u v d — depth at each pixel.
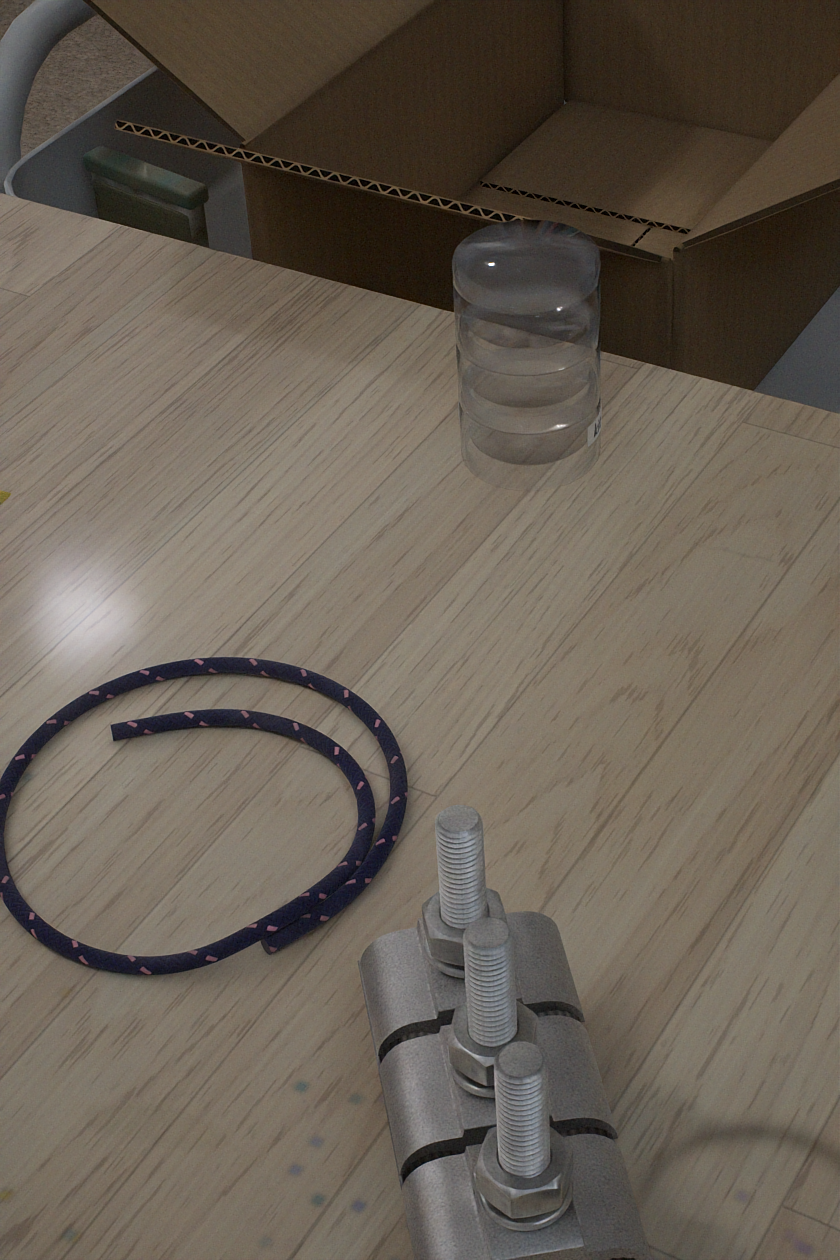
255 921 0.535
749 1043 0.498
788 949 0.519
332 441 0.691
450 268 0.827
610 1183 0.438
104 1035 0.510
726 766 0.568
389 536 0.651
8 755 0.586
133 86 0.962
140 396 0.716
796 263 0.883
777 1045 0.497
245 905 0.539
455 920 0.469
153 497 0.673
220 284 0.768
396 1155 0.454
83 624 0.627
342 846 0.553
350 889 0.535
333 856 0.551
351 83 0.903
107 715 0.596
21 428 0.706
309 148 0.889
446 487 0.669
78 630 0.625
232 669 0.604
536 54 1.040
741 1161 0.474
